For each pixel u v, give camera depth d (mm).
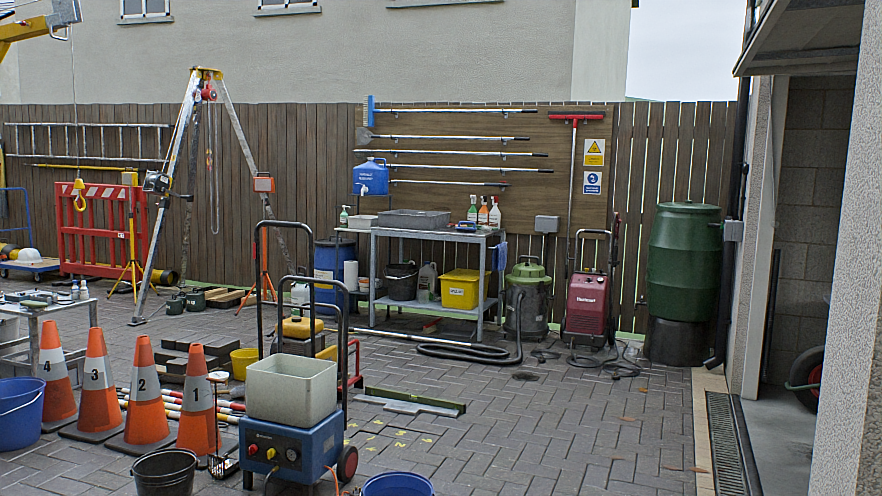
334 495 2490
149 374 2825
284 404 2405
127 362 3967
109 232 5992
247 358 3661
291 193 5754
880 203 1221
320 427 2422
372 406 3383
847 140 3620
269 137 5768
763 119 3493
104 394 2938
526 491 2563
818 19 2290
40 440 2875
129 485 2514
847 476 1292
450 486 2577
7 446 2750
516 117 4911
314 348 3256
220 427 3015
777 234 3808
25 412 2767
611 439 3067
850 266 1394
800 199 3741
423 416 3272
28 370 3394
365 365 4046
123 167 6433
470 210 4997
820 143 3669
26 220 7027
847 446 1308
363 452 2861
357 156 5441
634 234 4727
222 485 2539
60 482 2521
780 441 3096
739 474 2763
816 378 3450
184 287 6171
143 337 2853
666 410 3455
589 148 4742
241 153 5897
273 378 2409
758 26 2279
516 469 2737
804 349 3829
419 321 5180
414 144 5241
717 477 2721
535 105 4848
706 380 3952
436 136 5078
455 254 5257
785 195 3766
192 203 6173
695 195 4545
